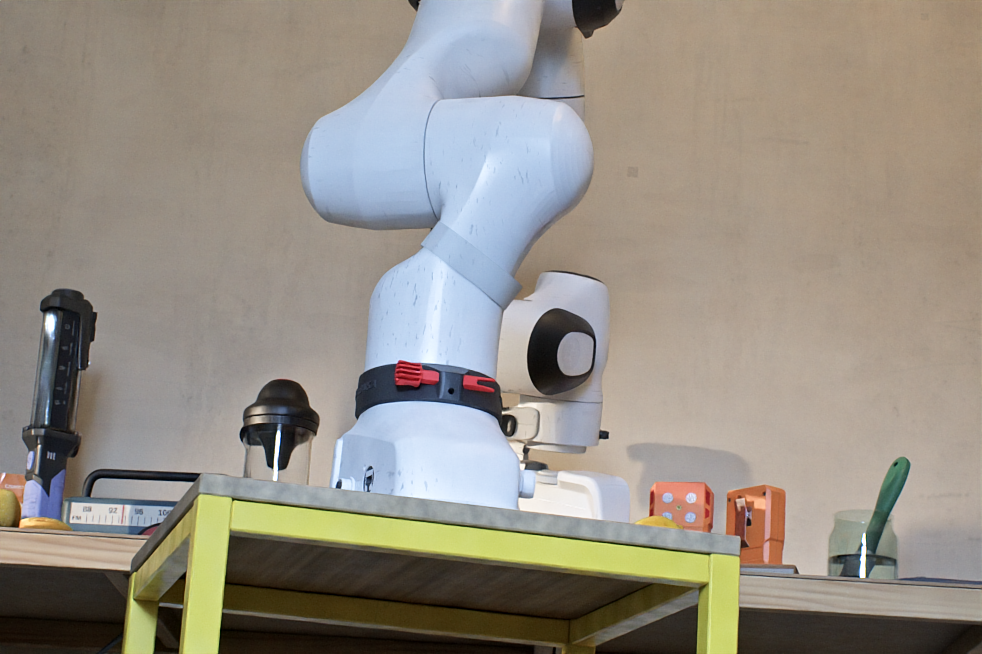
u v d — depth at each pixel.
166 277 3.015
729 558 1.820
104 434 2.955
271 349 2.990
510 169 1.970
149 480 2.938
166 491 2.935
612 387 2.982
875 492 2.948
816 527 2.934
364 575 1.992
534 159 1.969
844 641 2.668
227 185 3.053
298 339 2.994
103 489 2.934
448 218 1.969
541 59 2.337
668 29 3.125
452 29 2.067
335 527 1.739
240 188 3.052
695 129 3.085
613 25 3.126
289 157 3.065
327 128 2.036
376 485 1.868
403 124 2.008
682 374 2.988
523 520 1.781
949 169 3.074
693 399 2.979
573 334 2.416
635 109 3.092
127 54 3.103
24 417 2.959
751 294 3.020
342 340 2.995
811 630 2.610
